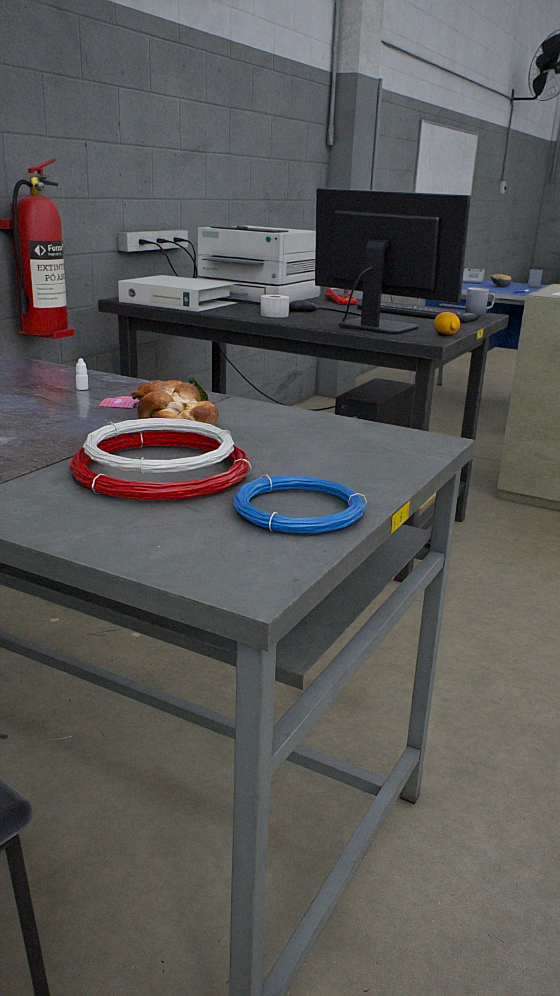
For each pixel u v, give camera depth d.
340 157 4.658
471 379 3.113
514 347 5.282
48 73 2.752
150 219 3.382
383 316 2.904
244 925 1.049
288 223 4.429
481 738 2.017
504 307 5.061
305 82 4.276
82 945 1.434
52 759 1.878
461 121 6.625
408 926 1.498
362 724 2.047
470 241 7.576
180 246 3.350
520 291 4.690
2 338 2.810
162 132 3.336
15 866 1.149
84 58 2.880
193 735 1.979
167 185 3.435
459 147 6.683
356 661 1.206
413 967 1.422
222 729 1.795
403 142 5.633
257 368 4.461
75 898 1.525
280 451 1.398
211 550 1.013
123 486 1.148
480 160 7.314
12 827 1.096
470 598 2.704
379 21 4.570
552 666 2.338
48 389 1.717
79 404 1.617
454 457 1.409
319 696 1.109
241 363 4.295
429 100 5.900
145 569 0.957
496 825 1.744
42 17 2.684
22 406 1.585
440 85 6.032
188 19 3.336
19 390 1.698
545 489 3.465
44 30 2.701
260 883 1.034
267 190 4.162
